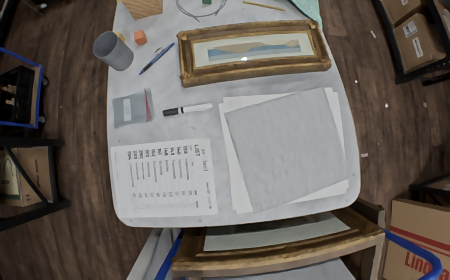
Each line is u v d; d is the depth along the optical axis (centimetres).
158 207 48.6
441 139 124.7
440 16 68.2
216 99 50.2
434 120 125.6
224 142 49.6
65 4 129.6
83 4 129.3
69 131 123.4
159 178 49.0
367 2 130.7
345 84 126.1
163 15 51.5
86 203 120.8
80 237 119.3
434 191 94.6
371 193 122.2
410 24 97.5
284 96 49.3
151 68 50.5
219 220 48.6
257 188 48.2
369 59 127.5
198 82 47.4
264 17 51.5
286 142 48.7
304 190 48.3
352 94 125.8
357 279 60.5
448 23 66.1
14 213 119.0
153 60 49.7
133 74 50.5
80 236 119.3
